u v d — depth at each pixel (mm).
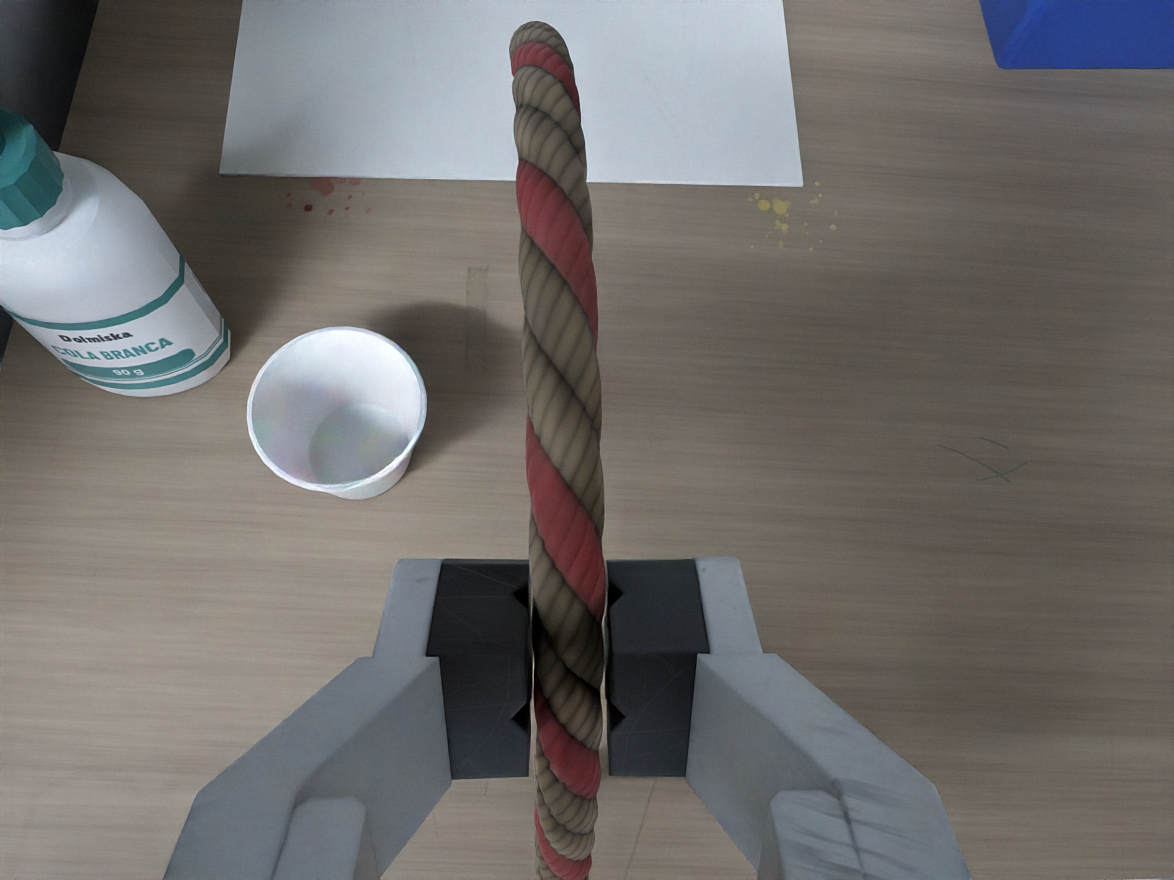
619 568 102
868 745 80
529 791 277
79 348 270
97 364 281
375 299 325
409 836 94
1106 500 319
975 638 300
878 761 79
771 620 298
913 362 331
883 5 384
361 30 360
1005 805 284
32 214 219
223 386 311
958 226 351
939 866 70
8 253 226
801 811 74
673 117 356
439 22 364
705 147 353
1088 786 287
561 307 93
